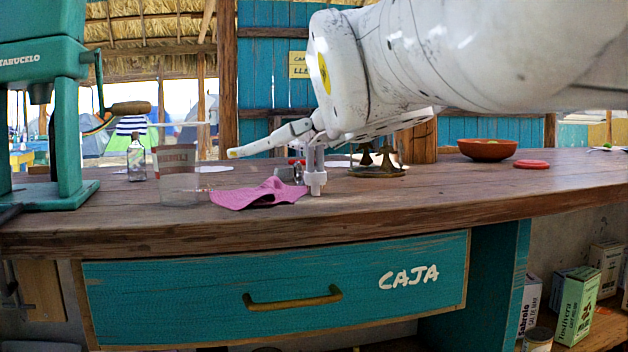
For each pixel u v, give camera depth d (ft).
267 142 1.667
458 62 0.320
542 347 2.913
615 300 3.890
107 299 1.805
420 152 3.645
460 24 0.289
